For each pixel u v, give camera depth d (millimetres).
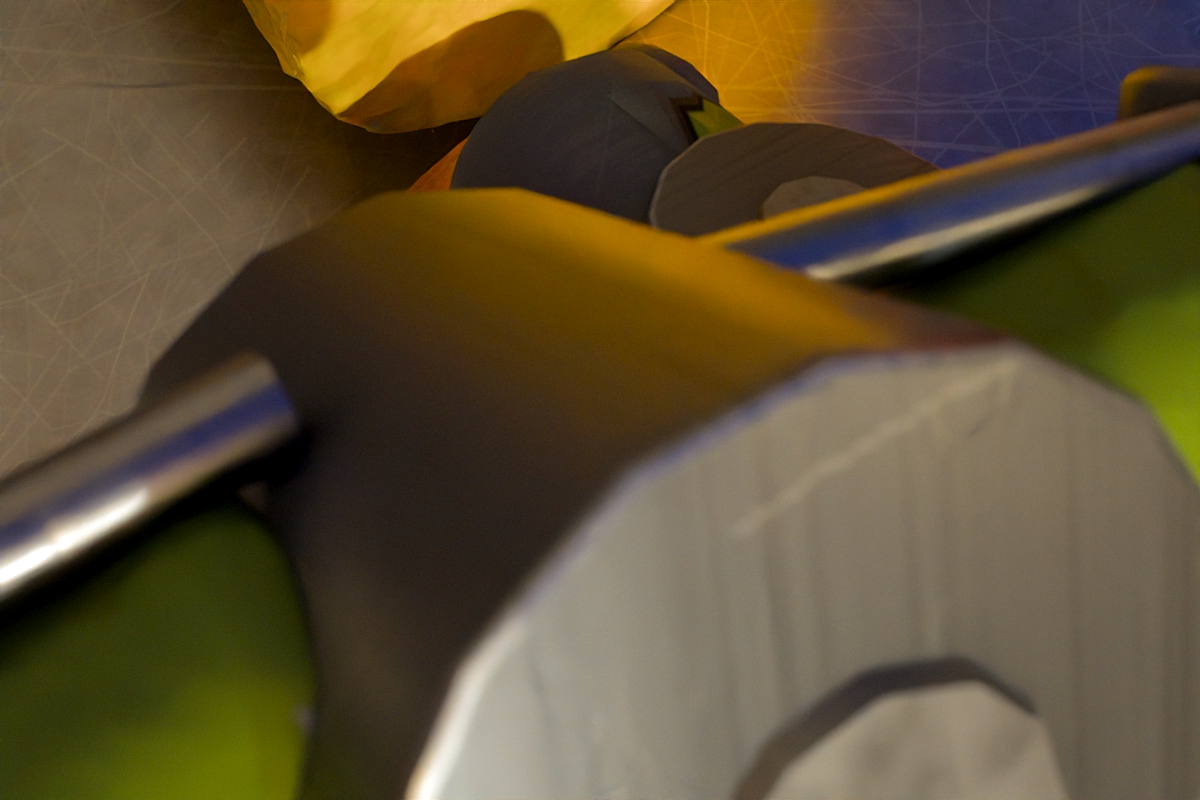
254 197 179
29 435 170
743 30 186
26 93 183
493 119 71
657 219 62
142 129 182
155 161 180
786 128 67
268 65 184
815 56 185
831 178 65
